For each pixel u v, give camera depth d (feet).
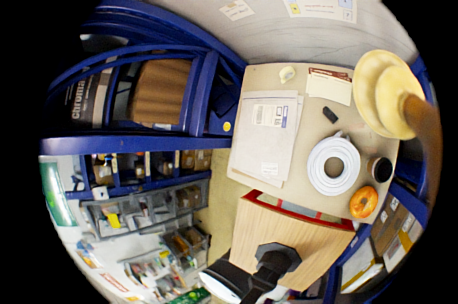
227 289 2.060
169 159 4.495
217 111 2.969
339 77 0.947
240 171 1.692
